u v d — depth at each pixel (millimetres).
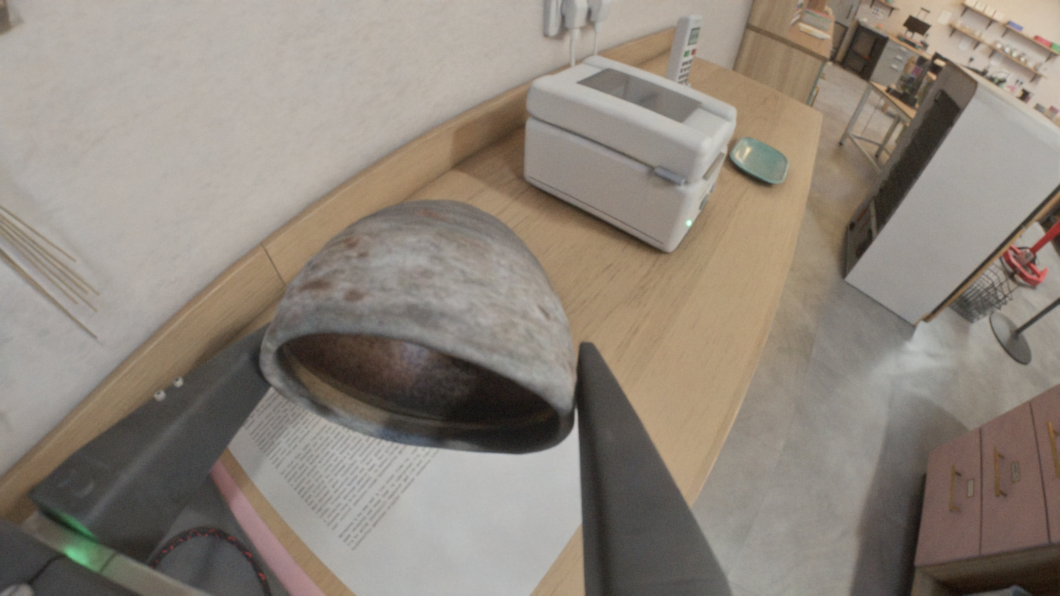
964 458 857
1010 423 733
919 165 1237
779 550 972
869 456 1151
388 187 415
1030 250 1918
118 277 208
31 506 167
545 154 415
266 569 206
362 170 385
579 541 249
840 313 1565
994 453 716
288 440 272
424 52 365
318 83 289
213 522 217
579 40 578
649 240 408
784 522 1027
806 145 632
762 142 575
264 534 224
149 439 59
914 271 1407
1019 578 548
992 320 1605
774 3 1361
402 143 416
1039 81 2971
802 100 1585
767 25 1452
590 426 86
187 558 196
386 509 251
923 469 1101
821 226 1943
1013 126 819
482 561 236
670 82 391
